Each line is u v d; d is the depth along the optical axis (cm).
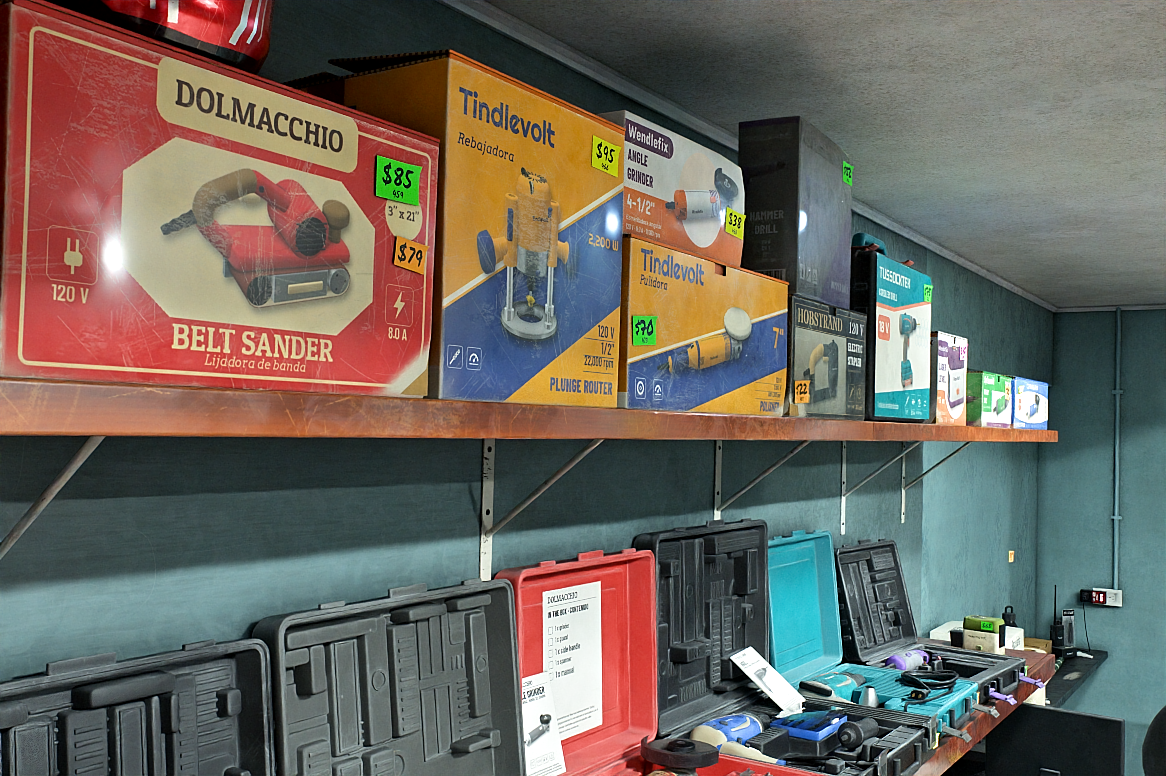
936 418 219.9
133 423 66.9
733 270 141.6
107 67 68.1
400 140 90.1
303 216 81.5
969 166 244.4
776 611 238.8
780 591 241.6
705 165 135.8
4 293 62.7
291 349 80.5
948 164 243.1
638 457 195.9
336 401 80.7
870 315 188.7
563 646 172.4
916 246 332.2
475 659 152.3
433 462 150.3
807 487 261.3
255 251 77.8
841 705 217.7
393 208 89.5
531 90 105.0
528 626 165.1
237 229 76.5
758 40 168.6
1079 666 454.4
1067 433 501.6
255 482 125.0
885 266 192.9
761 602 227.8
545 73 171.8
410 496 146.5
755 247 161.1
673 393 128.5
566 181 109.9
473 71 97.9
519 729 153.8
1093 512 494.4
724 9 156.5
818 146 165.9
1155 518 480.8
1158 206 281.1
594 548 184.0
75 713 103.9
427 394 95.2
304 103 81.5
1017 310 445.5
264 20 79.1
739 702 215.5
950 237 333.2
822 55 174.6
